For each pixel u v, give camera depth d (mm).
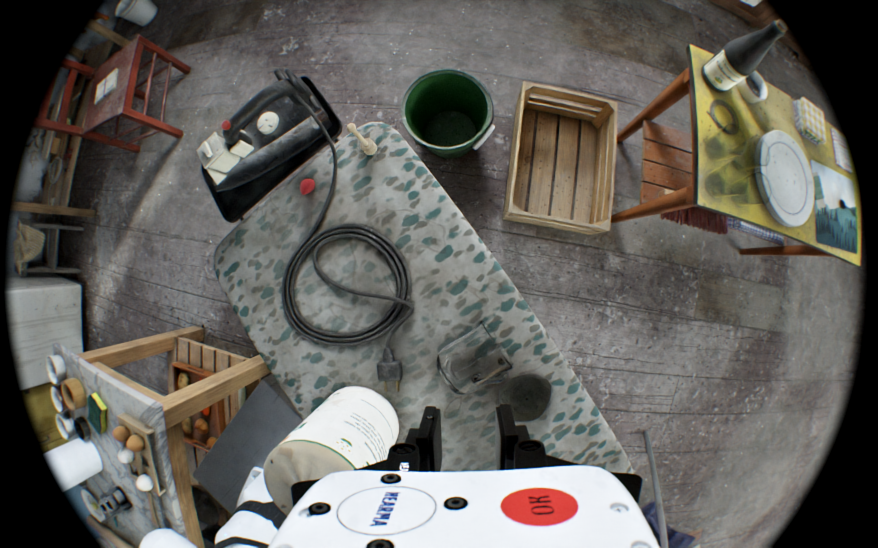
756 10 1046
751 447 1320
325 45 1432
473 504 88
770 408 1304
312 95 548
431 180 560
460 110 1379
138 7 1337
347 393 539
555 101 1243
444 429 570
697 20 1266
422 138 1358
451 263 560
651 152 1051
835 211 615
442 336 565
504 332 557
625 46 1319
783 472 1293
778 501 1295
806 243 643
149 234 1546
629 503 79
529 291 1400
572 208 1375
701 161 664
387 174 563
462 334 562
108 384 685
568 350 1395
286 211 579
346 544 71
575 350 1393
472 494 94
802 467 1274
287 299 578
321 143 598
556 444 556
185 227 1520
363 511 86
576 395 551
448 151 1225
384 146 562
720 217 993
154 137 1529
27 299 1074
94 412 670
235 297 593
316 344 582
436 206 559
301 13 1437
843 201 602
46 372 1200
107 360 913
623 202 1355
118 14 1304
